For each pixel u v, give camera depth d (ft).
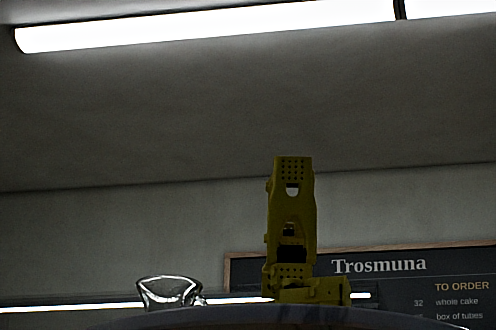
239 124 17.962
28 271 19.951
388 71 16.333
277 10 14.719
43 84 16.961
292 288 4.787
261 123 17.910
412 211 18.904
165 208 19.882
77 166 19.553
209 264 19.287
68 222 20.172
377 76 16.472
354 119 17.701
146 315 4.327
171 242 19.598
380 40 15.578
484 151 18.592
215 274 19.191
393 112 17.457
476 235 18.509
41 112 17.778
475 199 18.758
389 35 15.455
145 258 19.580
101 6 15.002
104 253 19.781
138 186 20.167
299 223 5.032
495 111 17.338
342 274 18.670
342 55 15.966
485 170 18.924
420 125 17.823
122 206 20.074
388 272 18.519
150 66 16.391
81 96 17.268
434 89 16.772
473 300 18.042
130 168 19.567
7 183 20.285
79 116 17.865
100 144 18.750
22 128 18.298
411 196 19.014
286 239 5.340
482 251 18.330
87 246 19.904
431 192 18.968
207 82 16.769
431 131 17.999
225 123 17.944
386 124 17.824
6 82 16.937
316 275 18.757
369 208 19.085
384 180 19.230
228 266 19.084
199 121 17.907
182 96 17.180
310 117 17.681
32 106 17.605
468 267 18.273
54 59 16.286
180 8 14.994
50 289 19.723
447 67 16.185
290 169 5.085
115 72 16.576
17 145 18.870
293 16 14.720
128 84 16.890
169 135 18.381
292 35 15.524
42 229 20.225
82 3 14.950
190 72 16.516
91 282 19.613
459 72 16.303
